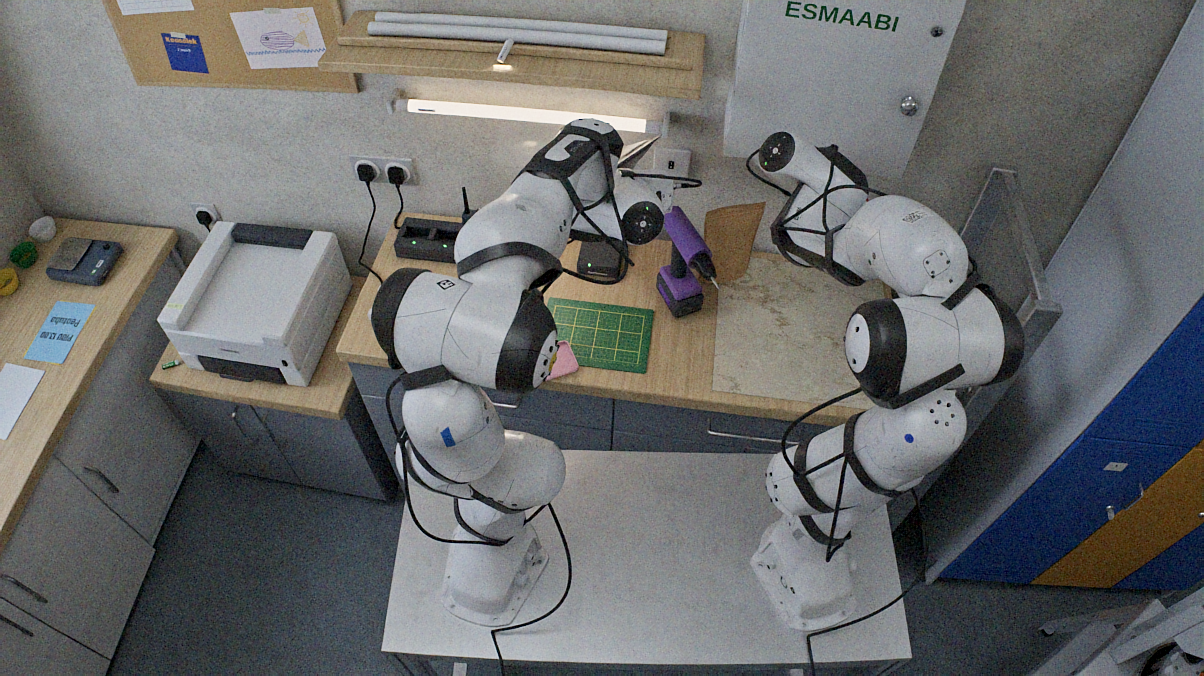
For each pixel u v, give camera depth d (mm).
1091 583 2031
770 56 1270
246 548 2255
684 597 1322
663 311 1706
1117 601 2122
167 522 2296
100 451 1909
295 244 1949
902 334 801
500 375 810
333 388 1902
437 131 1711
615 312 1700
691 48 1380
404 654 1260
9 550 1539
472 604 1273
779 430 1644
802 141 1153
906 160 1389
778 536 1293
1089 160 1466
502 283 844
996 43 1312
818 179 1136
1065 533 1792
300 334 1823
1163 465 1486
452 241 1822
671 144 1643
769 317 1694
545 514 1423
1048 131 1436
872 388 840
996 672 2012
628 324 1679
